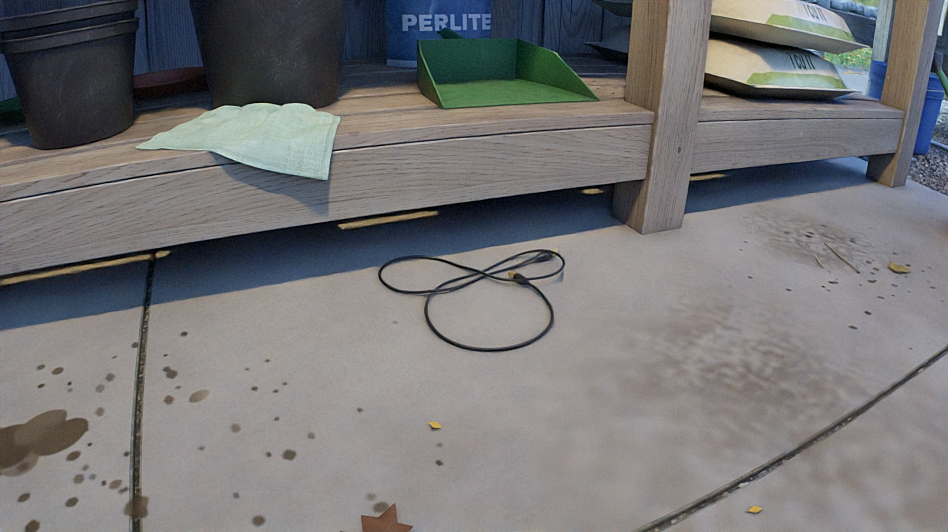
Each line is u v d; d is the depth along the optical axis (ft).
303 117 2.381
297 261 2.672
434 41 3.167
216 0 2.203
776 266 2.761
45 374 1.783
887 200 3.828
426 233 2.992
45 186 1.790
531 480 1.542
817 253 2.918
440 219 3.160
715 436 1.688
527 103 2.790
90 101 2.084
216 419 1.692
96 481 1.392
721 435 1.691
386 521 1.387
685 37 2.651
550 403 1.839
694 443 1.664
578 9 4.925
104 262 2.590
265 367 1.948
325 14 2.403
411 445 1.653
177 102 2.873
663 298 2.457
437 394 1.867
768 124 3.190
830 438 1.643
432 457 1.613
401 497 1.473
